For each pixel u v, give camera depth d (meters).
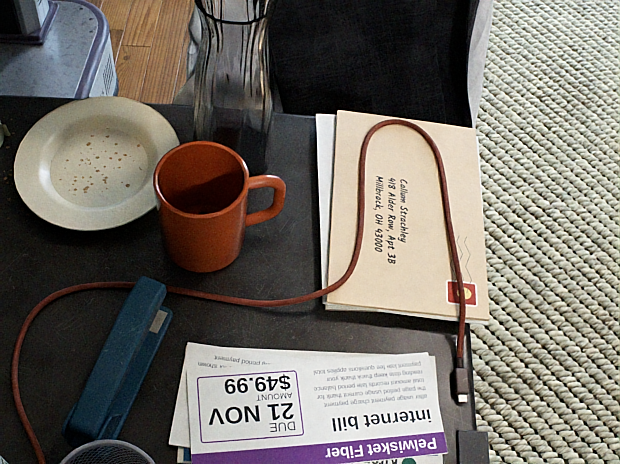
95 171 0.704
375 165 0.715
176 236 0.614
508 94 1.841
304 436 0.591
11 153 0.714
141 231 0.681
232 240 0.632
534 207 1.659
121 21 1.855
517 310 1.525
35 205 0.667
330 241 0.669
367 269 0.657
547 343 1.495
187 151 0.619
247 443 0.584
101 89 1.496
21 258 0.658
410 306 0.643
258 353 0.625
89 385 0.554
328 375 0.617
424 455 0.590
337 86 0.995
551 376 1.456
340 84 0.992
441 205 0.698
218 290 0.658
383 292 0.647
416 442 0.595
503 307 1.537
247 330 0.641
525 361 1.476
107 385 0.554
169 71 1.778
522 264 1.594
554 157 1.742
